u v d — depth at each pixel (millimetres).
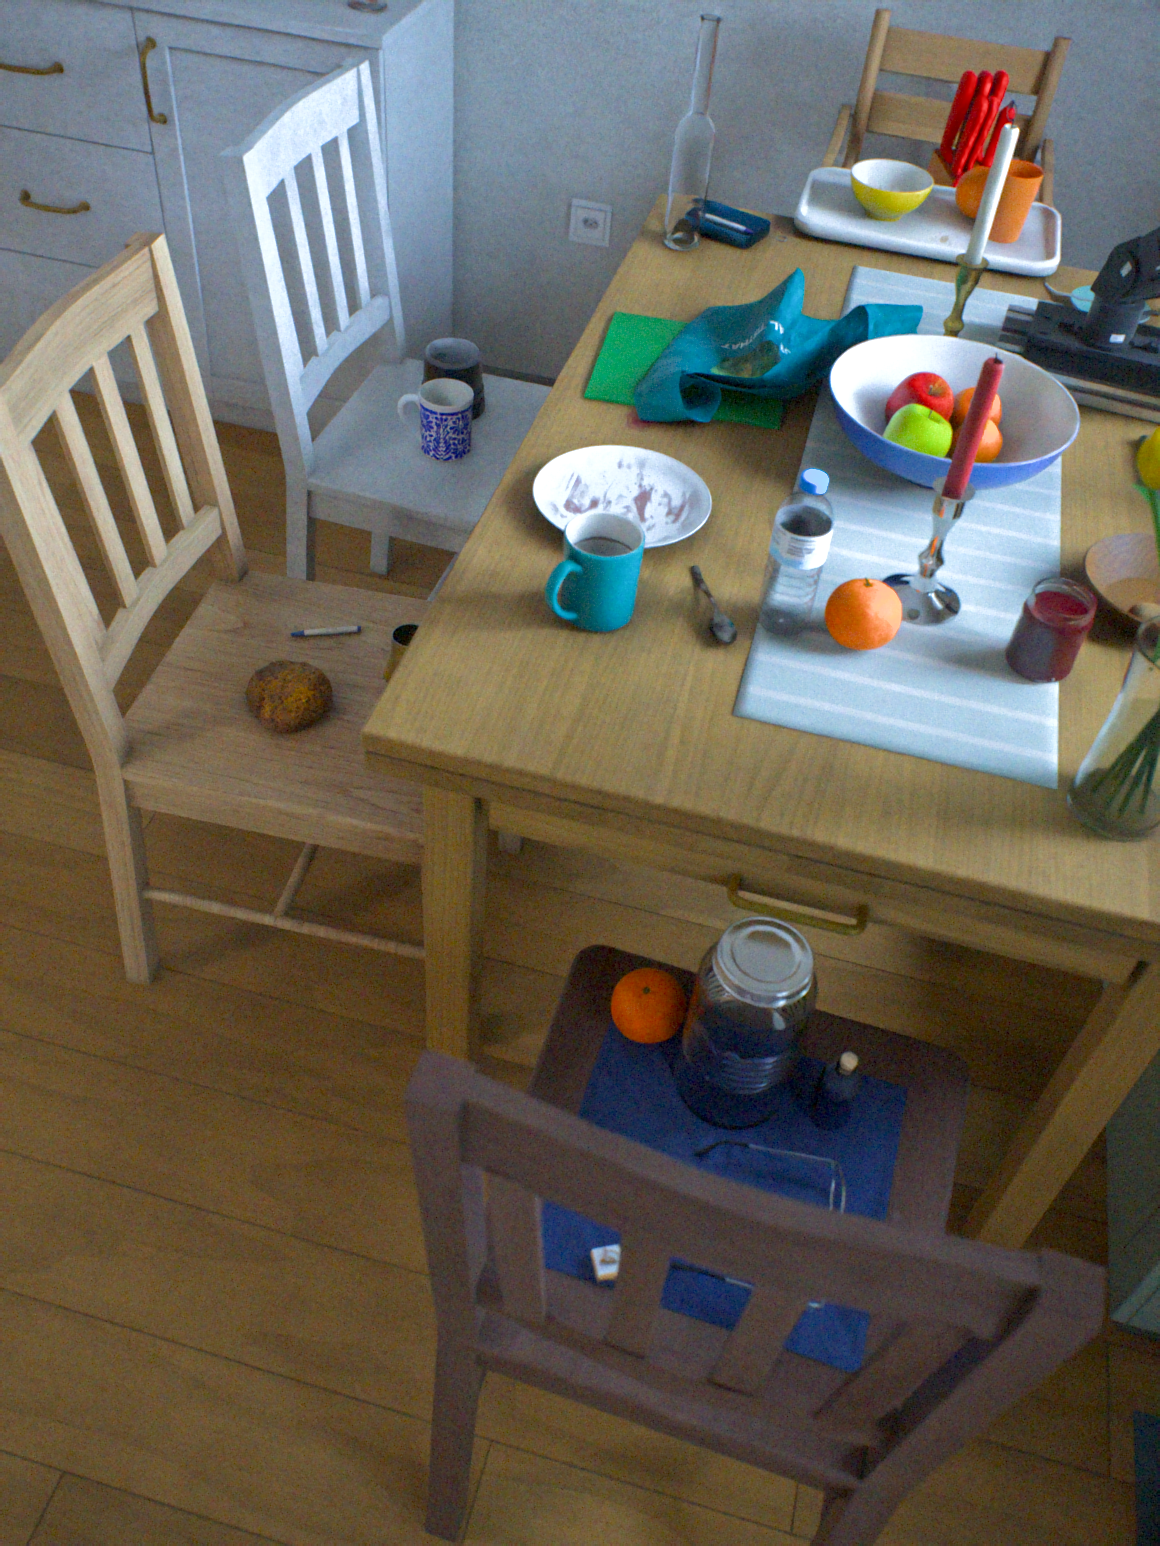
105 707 1528
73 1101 1774
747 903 1214
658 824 1217
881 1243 741
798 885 1227
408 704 1261
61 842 2080
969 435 1276
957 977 2020
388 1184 1724
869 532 1509
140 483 1594
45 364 1370
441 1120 792
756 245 2014
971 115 2126
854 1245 740
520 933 2020
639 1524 1468
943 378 1594
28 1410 1505
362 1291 1625
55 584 1401
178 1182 1706
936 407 1569
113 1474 1465
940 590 1422
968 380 1655
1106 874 1172
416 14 2370
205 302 2715
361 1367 1563
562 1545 1448
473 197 2835
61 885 2022
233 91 2400
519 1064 1862
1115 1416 1584
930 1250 740
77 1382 1529
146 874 1768
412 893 2059
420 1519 1456
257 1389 1537
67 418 1433
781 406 1681
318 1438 1506
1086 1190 1787
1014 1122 1852
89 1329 1571
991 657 1369
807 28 2452
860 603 1315
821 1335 1168
